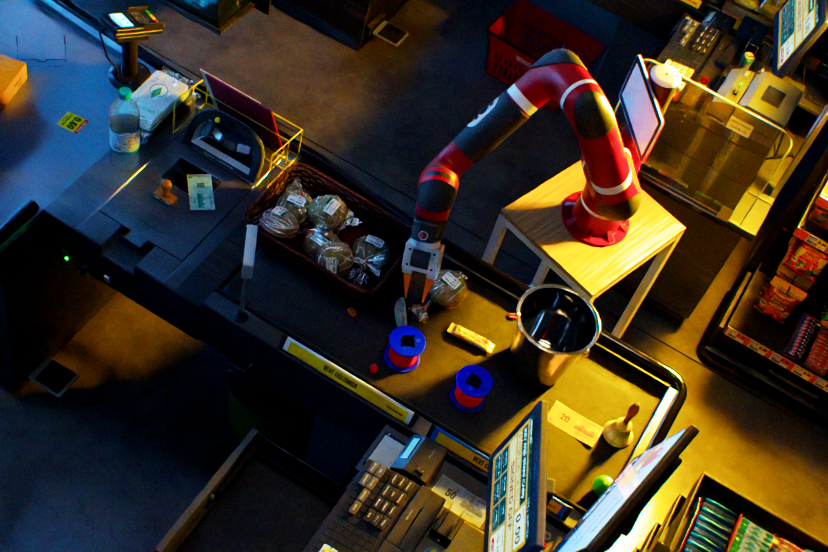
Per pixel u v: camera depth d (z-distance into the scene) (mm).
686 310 4423
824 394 4324
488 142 3071
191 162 3446
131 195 3336
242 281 3237
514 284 3377
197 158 3458
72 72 3574
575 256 3537
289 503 3061
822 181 3941
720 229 4084
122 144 3296
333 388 3091
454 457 3019
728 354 4438
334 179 3508
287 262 3302
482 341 3248
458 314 3307
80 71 3583
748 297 4441
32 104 3473
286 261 3303
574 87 2921
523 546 2506
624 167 3085
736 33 4070
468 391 3070
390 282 3327
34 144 3389
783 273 4219
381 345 3200
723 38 4031
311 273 3267
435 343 3236
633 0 4357
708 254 4186
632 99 3298
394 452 3007
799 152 3877
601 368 3290
